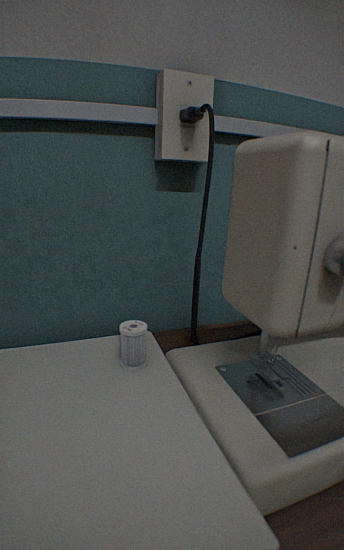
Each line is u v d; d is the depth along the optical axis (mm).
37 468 185
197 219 478
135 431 222
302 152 174
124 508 164
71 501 166
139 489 177
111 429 222
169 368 300
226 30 397
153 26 367
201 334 506
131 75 380
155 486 179
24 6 310
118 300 477
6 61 327
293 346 348
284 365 309
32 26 322
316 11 427
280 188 192
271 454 204
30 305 433
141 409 244
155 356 319
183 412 243
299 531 207
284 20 417
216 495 174
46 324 450
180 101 378
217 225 493
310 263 195
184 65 397
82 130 383
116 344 339
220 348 339
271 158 197
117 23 352
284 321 208
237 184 239
